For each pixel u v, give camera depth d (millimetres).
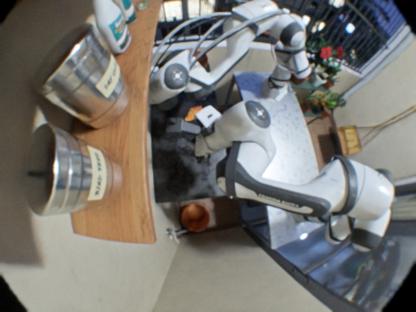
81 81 118
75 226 171
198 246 1000
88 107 156
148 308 287
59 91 102
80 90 125
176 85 319
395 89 446
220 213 1468
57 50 84
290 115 866
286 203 216
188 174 774
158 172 772
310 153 806
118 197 191
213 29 292
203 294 426
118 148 210
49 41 103
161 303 355
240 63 1011
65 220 161
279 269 498
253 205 1257
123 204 189
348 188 158
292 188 214
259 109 277
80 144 122
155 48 818
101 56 129
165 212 900
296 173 773
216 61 976
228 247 913
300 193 201
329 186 179
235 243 962
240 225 1354
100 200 148
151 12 321
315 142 1699
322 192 181
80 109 149
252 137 298
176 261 766
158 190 748
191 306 346
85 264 163
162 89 324
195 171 779
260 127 263
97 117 184
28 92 92
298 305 219
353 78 1006
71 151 100
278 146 810
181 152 802
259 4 243
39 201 65
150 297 343
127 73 247
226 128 313
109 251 261
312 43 707
